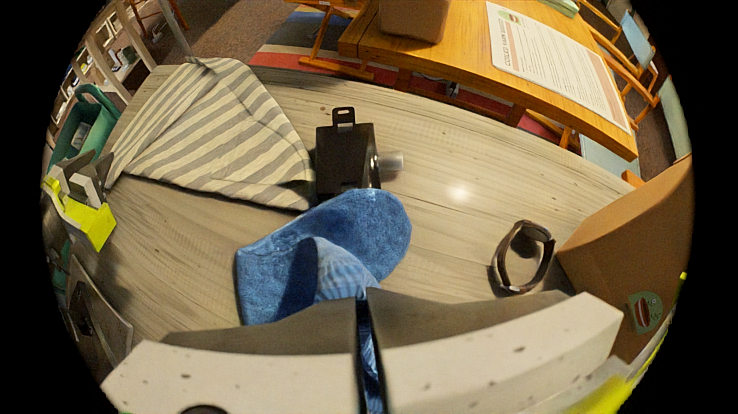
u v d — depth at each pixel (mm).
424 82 1274
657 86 1436
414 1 262
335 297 76
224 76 306
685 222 74
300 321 53
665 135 1314
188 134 285
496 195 262
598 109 290
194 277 229
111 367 152
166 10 420
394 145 281
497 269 235
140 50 1154
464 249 242
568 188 266
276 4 1608
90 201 132
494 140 286
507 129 292
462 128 291
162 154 272
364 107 299
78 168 155
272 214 254
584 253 187
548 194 263
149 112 304
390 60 326
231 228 248
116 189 263
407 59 316
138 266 229
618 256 149
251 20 1536
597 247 170
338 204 210
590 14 2028
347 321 51
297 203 245
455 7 362
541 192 264
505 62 308
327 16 1207
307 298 211
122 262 228
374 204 215
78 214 115
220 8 1668
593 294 189
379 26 311
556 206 258
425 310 52
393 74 1291
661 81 1301
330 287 77
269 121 283
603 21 2052
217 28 1534
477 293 227
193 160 270
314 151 278
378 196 215
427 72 326
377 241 229
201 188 252
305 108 299
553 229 248
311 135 285
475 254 241
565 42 351
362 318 81
